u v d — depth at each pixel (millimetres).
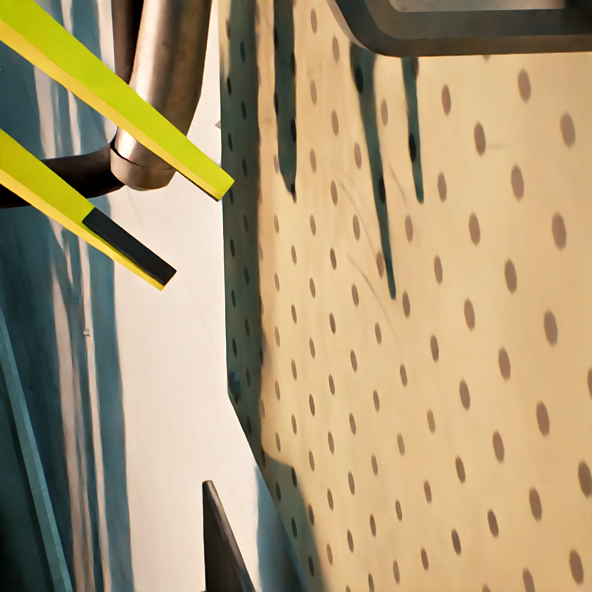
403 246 511
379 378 555
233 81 709
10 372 2569
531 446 429
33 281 2091
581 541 405
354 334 578
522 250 417
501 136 420
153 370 1221
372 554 594
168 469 1215
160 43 603
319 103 582
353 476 605
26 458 2392
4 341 2641
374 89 518
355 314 573
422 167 483
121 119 489
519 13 258
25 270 2184
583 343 388
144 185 628
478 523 477
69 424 1888
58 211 529
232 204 744
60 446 2035
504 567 461
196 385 1055
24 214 2087
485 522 471
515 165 414
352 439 599
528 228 411
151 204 1130
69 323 1743
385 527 572
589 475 395
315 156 596
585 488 398
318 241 608
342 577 641
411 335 515
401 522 553
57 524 2233
